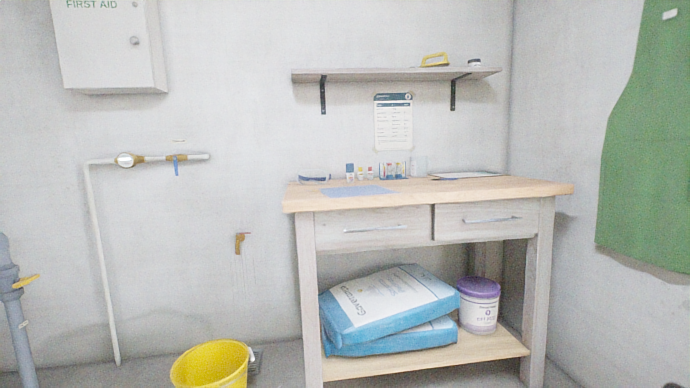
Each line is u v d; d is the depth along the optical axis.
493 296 1.440
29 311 1.600
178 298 1.686
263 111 1.598
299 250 1.152
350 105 1.648
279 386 1.458
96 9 1.310
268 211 1.677
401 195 1.129
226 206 1.645
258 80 1.572
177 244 1.643
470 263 1.816
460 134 1.748
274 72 1.576
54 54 1.444
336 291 1.503
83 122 1.501
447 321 1.415
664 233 0.996
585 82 1.286
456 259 1.862
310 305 1.190
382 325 1.264
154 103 1.528
